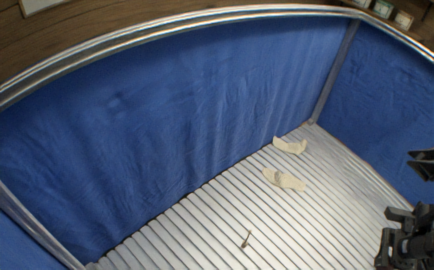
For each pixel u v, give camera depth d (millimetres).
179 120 596
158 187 760
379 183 1019
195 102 570
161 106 513
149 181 708
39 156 397
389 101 763
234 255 843
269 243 865
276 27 493
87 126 424
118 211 712
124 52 343
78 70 319
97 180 563
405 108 729
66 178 486
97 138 465
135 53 359
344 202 955
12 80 243
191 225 875
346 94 899
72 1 580
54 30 641
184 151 717
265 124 892
